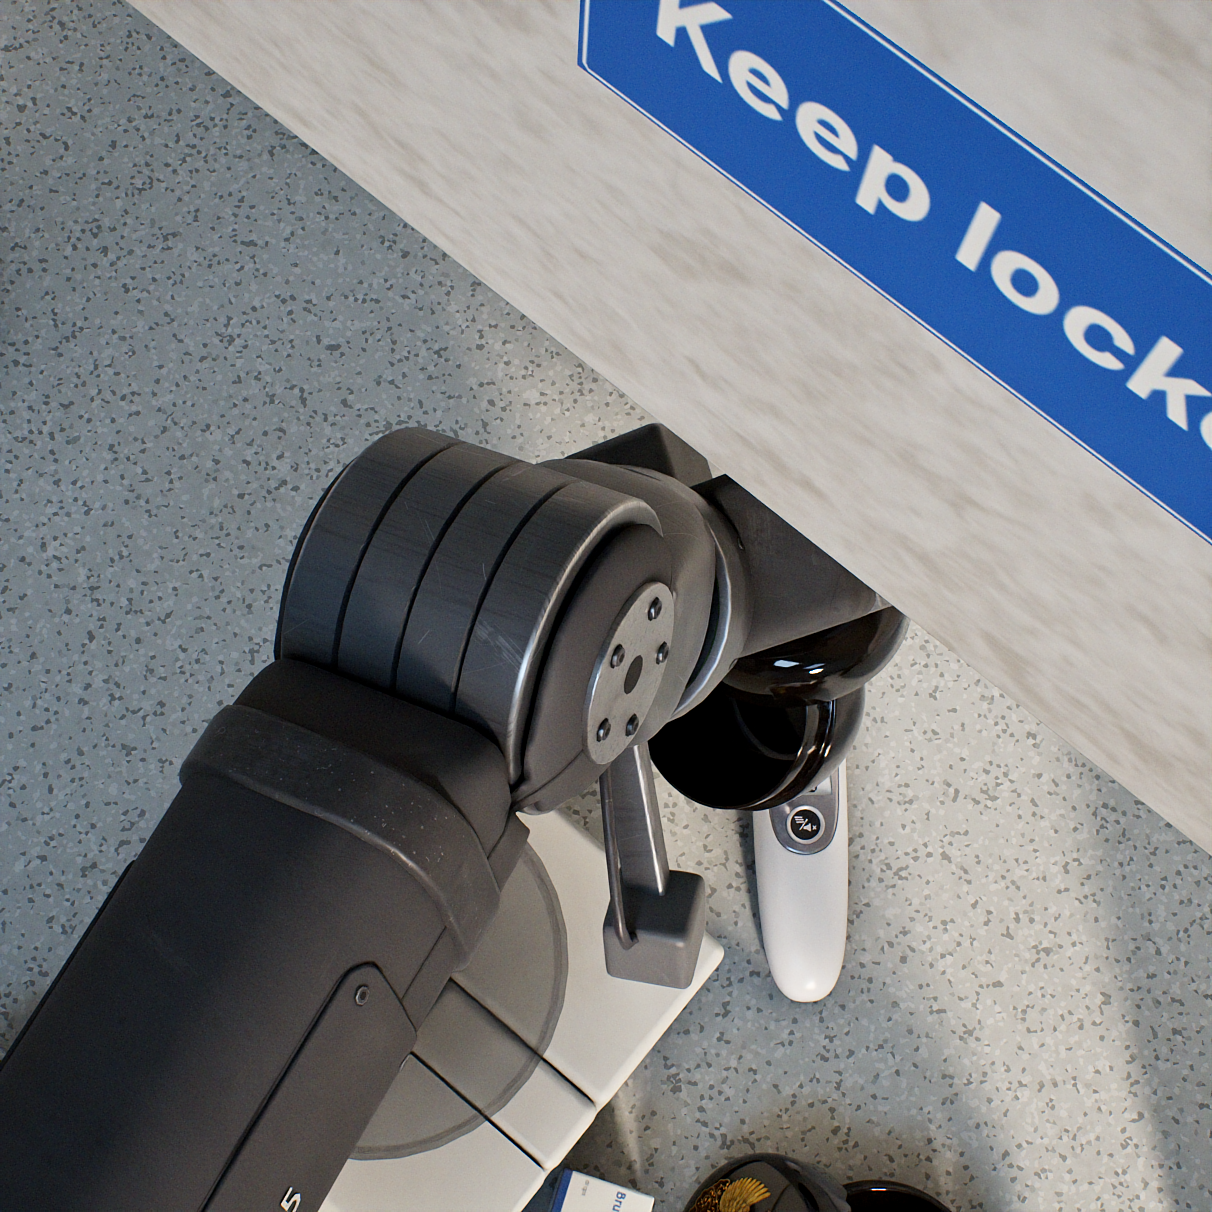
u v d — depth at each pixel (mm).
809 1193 677
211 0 274
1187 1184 744
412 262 844
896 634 615
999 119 168
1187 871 781
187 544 801
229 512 806
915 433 227
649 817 494
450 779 369
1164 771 255
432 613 383
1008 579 242
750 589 497
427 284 841
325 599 391
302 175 854
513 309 840
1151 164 159
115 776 770
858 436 239
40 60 865
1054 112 162
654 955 496
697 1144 739
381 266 843
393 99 257
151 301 832
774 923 745
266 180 852
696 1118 742
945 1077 752
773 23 180
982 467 222
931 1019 758
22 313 828
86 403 817
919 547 253
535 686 383
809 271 214
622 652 391
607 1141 738
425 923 369
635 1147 738
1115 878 778
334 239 846
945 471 230
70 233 840
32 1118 331
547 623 378
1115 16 148
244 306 834
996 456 218
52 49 867
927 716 795
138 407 818
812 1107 746
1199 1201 742
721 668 480
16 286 831
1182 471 192
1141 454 195
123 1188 324
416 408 824
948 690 798
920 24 165
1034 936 770
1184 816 262
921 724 793
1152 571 214
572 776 400
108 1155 326
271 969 343
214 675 785
